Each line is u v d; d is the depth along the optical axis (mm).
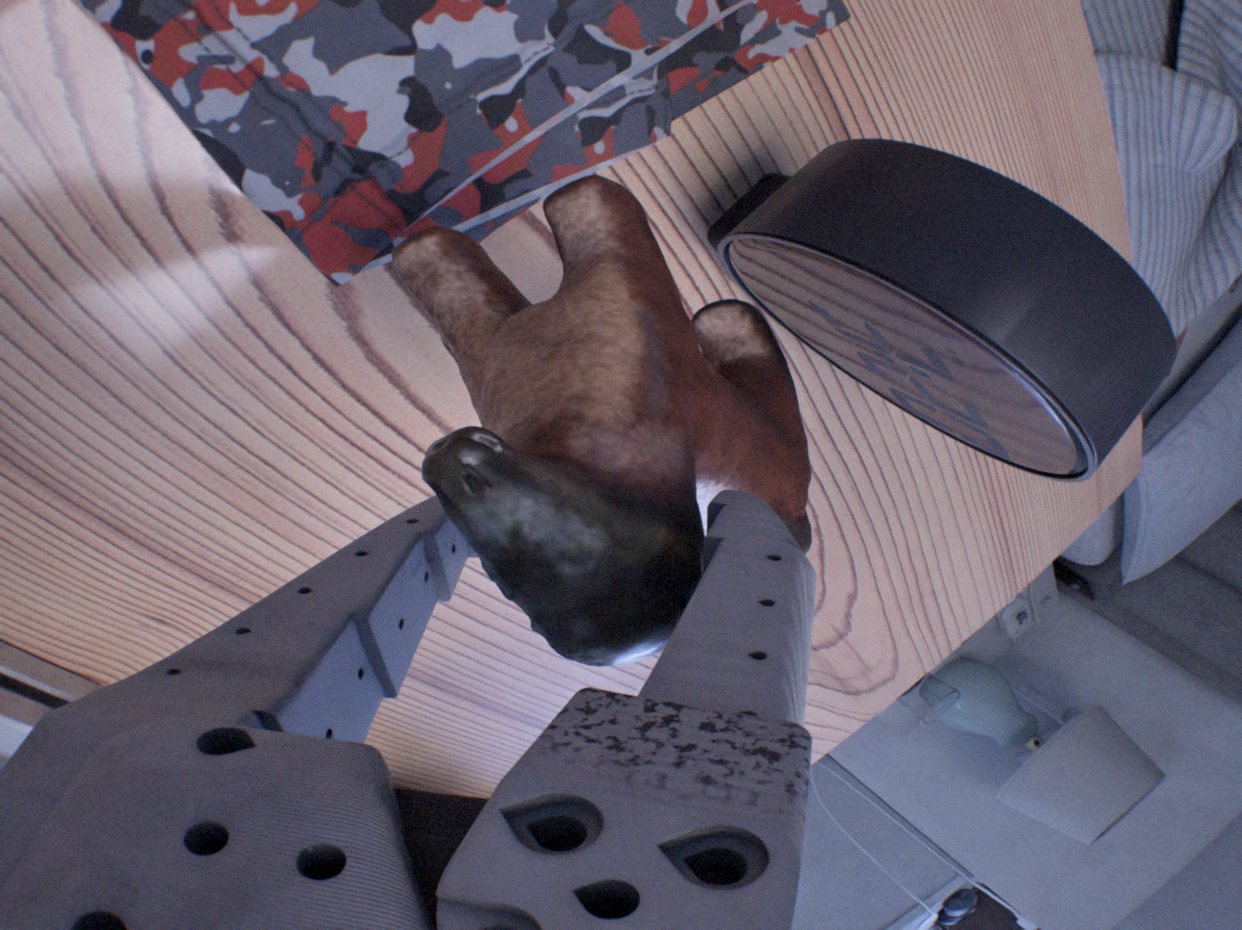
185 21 139
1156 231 711
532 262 234
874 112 261
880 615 470
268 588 250
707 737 57
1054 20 276
